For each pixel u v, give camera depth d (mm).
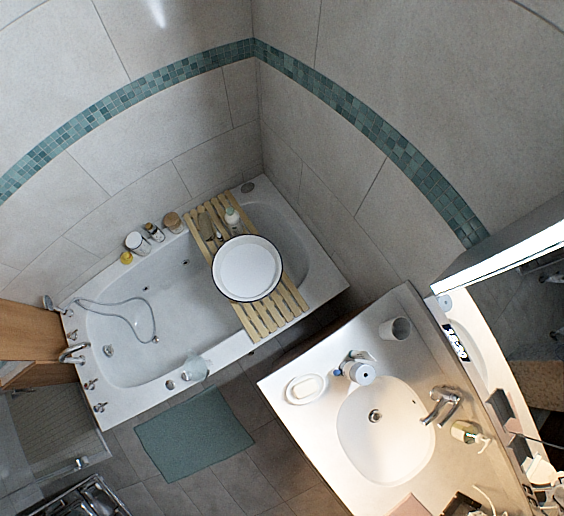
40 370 836
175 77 567
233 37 535
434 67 249
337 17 314
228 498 1175
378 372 665
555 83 122
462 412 603
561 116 137
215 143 920
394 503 517
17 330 737
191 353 1407
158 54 470
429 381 647
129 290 1257
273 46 528
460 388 585
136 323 1440
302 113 651
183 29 440
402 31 245
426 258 540
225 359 993
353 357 646
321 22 351
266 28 489
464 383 556
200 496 1173
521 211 255
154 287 1414
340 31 336
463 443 566
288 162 951
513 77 162
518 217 265
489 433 498
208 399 1397
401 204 526
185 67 554
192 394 1412
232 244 1029
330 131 597
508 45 141
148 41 420
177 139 790
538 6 84
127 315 1376
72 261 918
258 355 1496
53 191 599
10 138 368
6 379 720
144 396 931
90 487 1015
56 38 272
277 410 637
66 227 755
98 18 295
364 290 985
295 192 1073
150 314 1480
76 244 863
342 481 557
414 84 301
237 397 1411
